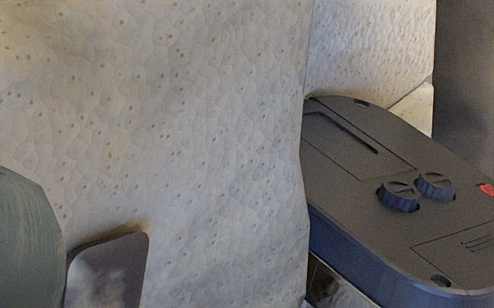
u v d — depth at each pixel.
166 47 0.203
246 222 0.244
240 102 0.223
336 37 0.347
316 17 0.335
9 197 0.090
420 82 0.395
